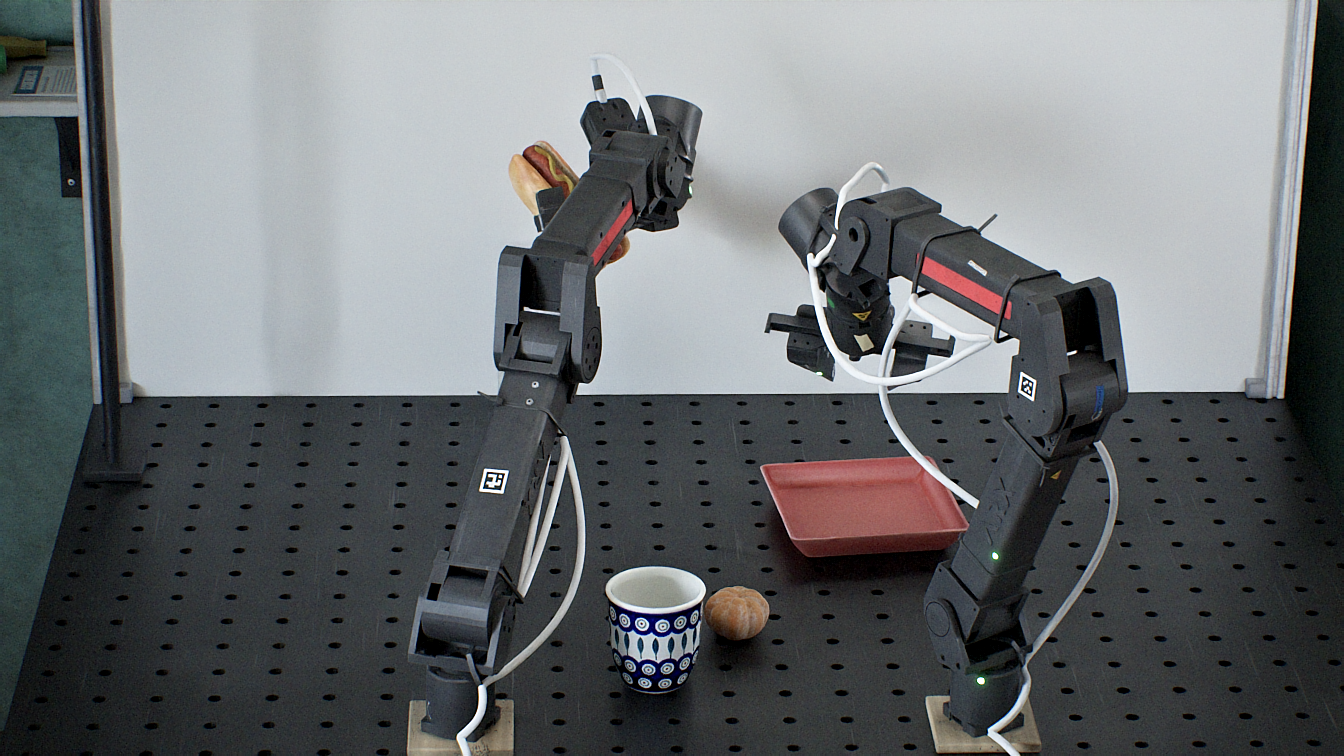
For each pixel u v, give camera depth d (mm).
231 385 3855
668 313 3849
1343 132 4128
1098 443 3120
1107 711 3228
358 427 3789
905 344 3269
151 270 3799
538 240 3248
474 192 3784
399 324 3838
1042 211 3825
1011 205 3820
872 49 3745
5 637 4579
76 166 4329
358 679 3261
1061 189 3816
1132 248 3847
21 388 4446
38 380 4442
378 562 3487
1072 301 2971
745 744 3160
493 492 3164
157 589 3424
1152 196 3825
